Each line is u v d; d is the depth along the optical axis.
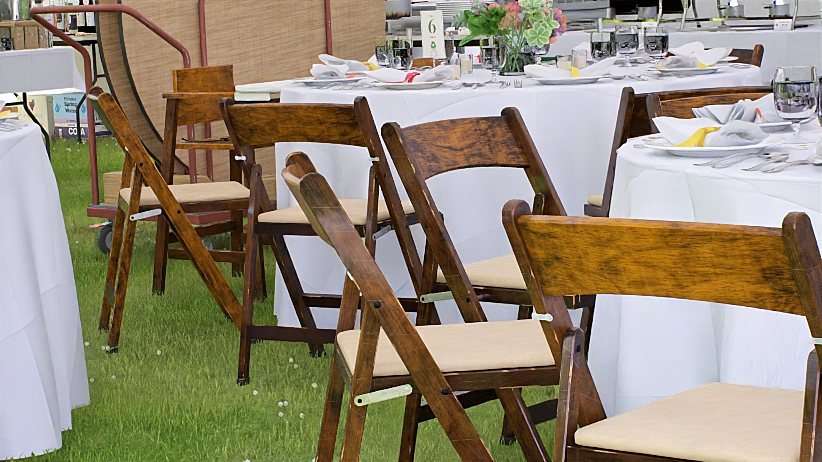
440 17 6.603
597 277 2.722
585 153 5.866
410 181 4.328
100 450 4.888
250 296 5.615
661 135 4.035
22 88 11.605
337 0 8.703
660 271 2.644
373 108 5.991
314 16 8.603
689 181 3.368
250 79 8.341
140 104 7.916
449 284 4.295
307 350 6.038
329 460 3.749
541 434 4.861
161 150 8.178
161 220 7.262
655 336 3.457
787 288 2.565
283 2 8.462
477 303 4.266
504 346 3.468
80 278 7.748
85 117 14.786
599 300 3.777
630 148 3.779
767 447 2.675
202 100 7.335
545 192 4.633
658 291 2.668
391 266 5.994
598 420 2.951
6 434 4.823
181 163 8.089
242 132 5.557
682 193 3.394
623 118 5.283
